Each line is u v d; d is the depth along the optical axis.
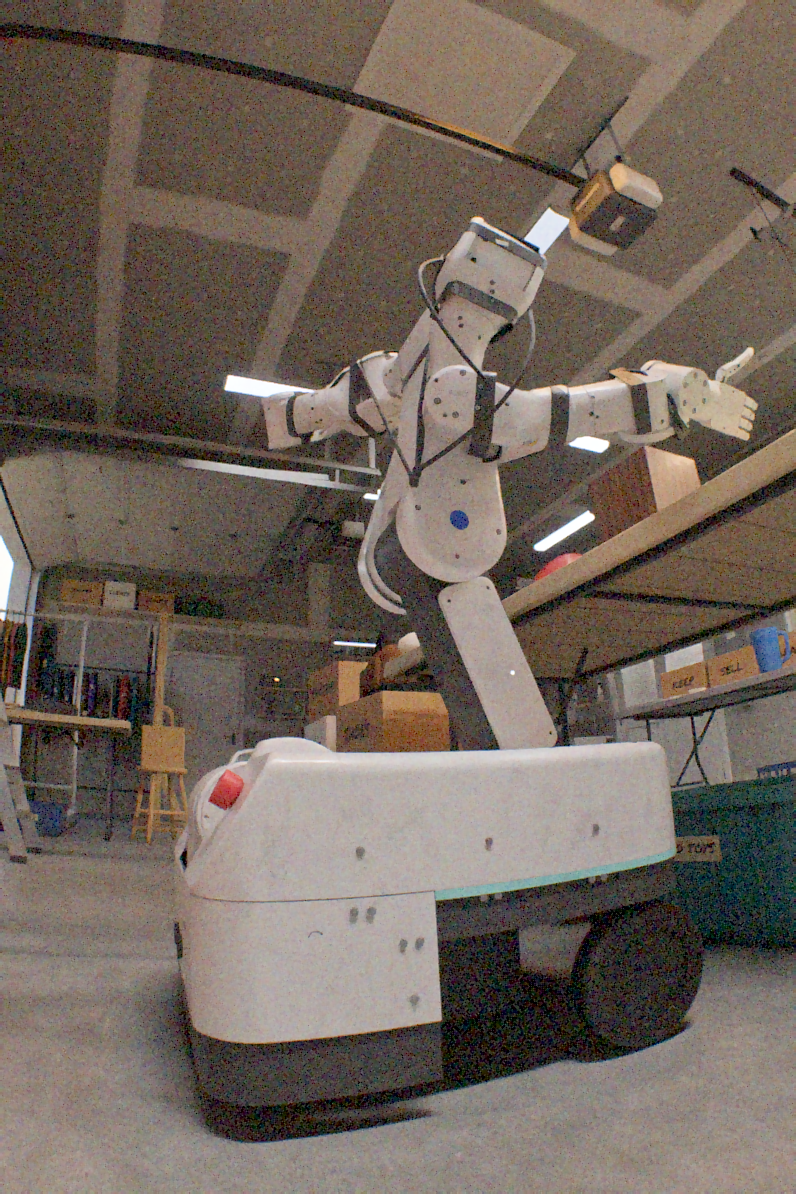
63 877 1.806
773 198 3.257
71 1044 0.556
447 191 3.372
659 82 2.650
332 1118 0.456
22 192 2.993
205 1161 0.360
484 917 0.556
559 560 1.972
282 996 0.457
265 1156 0.379
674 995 0.606
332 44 2.469
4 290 3.688
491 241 0.915
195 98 2.659
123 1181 0.311
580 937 1.143
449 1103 0.487
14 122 2.559
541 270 0.936
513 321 0.908
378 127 2.943
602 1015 0.564
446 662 0.917
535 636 1.618
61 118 2.609
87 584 7.129
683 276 4.005
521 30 2.414
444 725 2.173
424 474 0.902
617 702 7.700
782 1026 0.543
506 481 6.826
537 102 2.799
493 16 2.348
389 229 3.629
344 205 3.433
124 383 4.844
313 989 0.469
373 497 6.908
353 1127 0.440
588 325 4.515
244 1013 0.442
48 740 6.251
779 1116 0.362
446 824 0.578
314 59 2.537
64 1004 0.684
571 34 2.434
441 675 0.939
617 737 7.592
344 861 0.529
